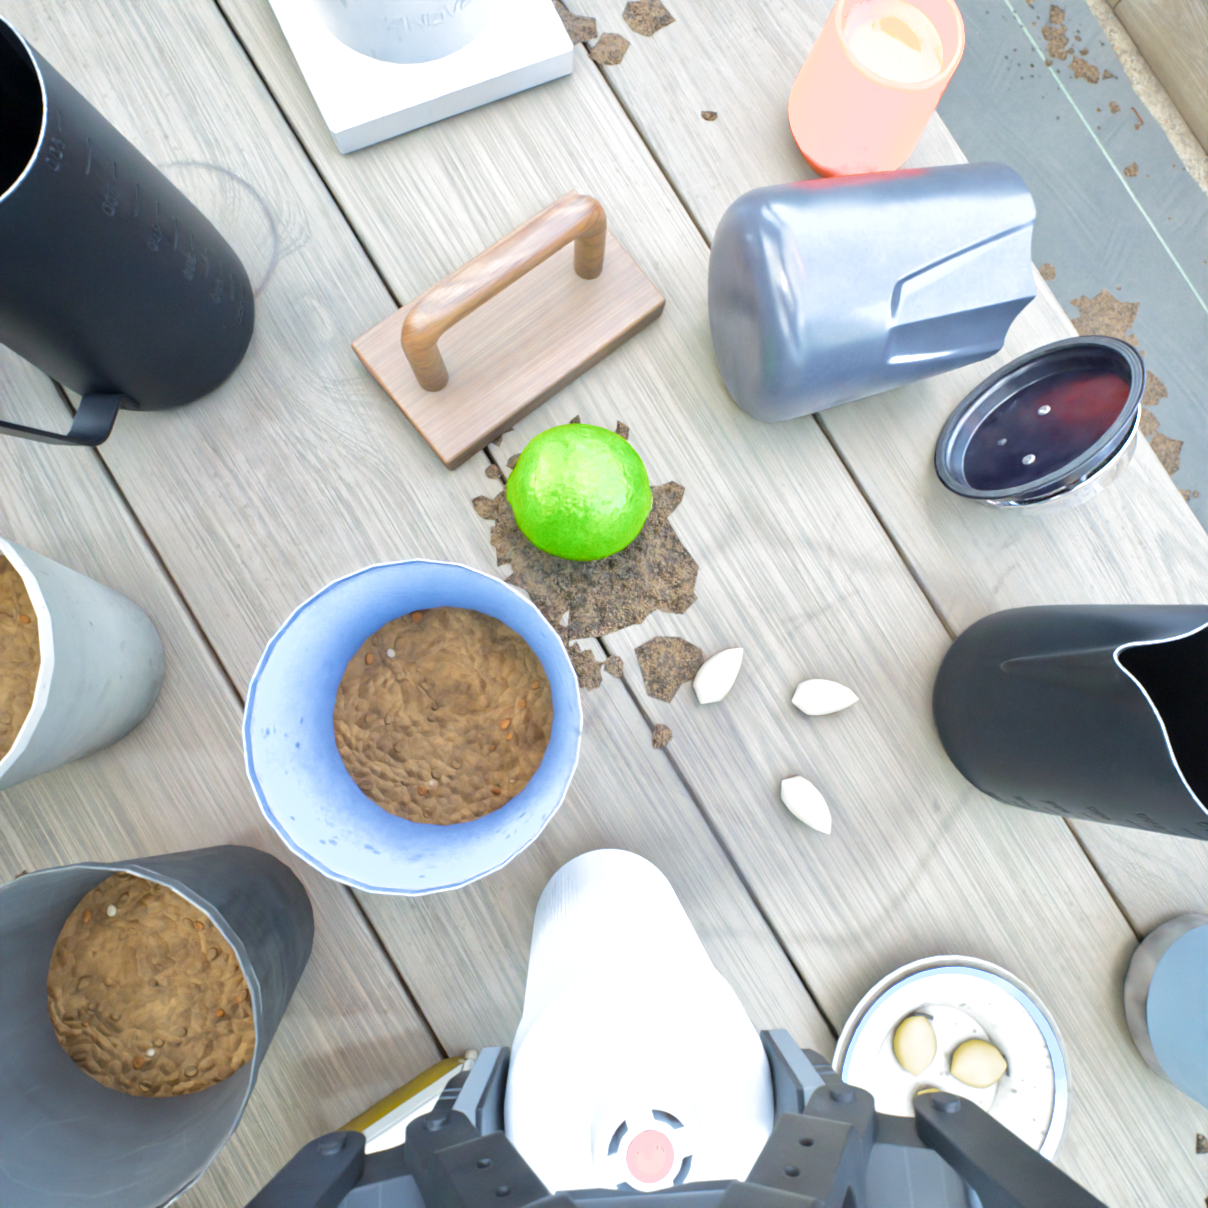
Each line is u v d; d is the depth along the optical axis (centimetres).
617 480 25.2
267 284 30.1
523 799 24.2
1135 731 20.7
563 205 25.4
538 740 25.5
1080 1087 30.1
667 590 30.3
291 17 29.7
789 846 29.9
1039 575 32.3
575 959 17.1
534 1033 15.4
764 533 31.2
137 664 25.5
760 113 33.2
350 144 30.4
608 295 30.1
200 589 28.6
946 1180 11.8
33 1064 22.0
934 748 31.0
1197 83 125.8
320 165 30.9
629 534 26.6
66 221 19.7
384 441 29.9
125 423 29.0
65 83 19.7
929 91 27.6
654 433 31.2
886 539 31.7
